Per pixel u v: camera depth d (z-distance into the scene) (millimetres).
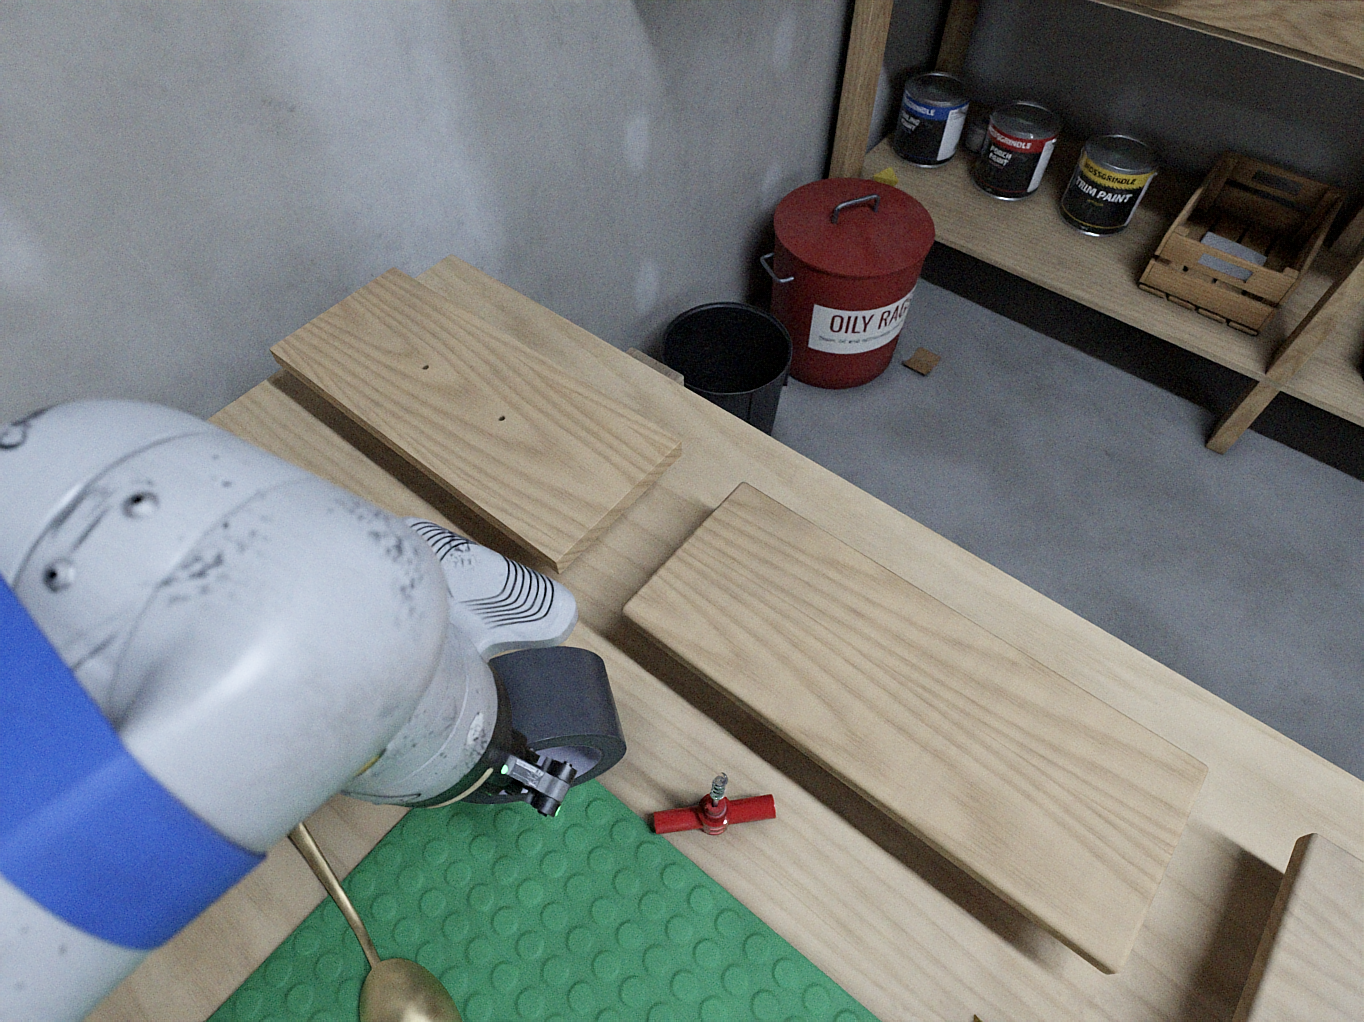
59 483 150
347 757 161
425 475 716
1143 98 1789
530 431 654
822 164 1813
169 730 129
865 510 683
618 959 489
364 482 713
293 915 510
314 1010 476
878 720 507
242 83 752
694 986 480
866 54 1557
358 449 735
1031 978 480
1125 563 1480
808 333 1633
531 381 686
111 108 678
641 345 1601
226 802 139
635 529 678
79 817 121
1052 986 477
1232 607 1422
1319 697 1320
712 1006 473
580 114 1128
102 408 166
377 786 269
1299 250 1644
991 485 1591
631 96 1191
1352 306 1289
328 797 171
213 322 856
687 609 557
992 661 528
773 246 1836
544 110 1071
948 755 493
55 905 121
